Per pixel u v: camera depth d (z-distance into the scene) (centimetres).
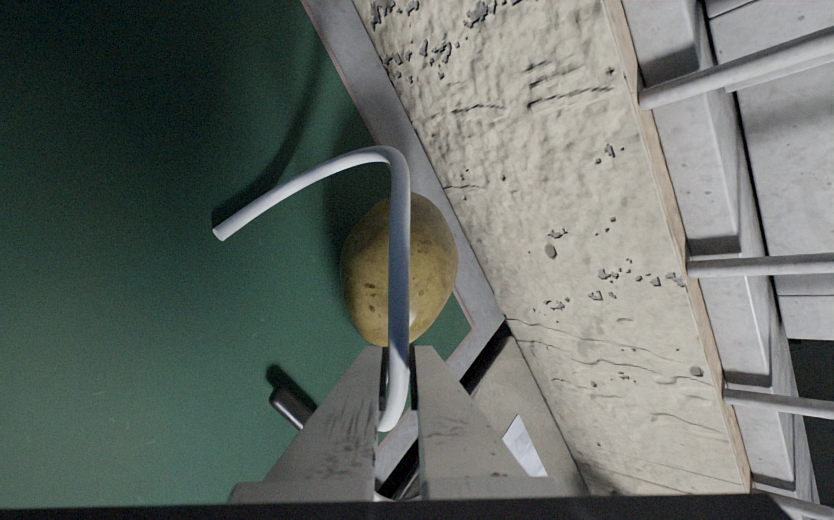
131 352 19.8
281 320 24.8
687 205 28.5
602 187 28.8
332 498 8.5
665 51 24.4
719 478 37.6
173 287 21.1
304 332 25.7
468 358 36.1
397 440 30.4
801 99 26.8
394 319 14.7
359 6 32.0
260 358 23.8
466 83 30.4
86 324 18.8
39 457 17.5
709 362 32.3
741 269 27.1
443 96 32.1
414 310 23.3
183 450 21.0
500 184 33.6
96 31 19.7
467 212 37.5
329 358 26.8
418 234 23.5
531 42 26.2
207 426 21.8
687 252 30.0
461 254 36.3
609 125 26.2
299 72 26.6
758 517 6.9
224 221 22.5
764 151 29.5
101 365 19.0
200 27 22.8
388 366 15.3
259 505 6.9
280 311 24.8
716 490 38.7
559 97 27.1
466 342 36.1
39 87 18.2
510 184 33.1
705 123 25.3
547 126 28.6
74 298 18.5
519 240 35.8
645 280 30.8
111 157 19.8
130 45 20.5
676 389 34.8
